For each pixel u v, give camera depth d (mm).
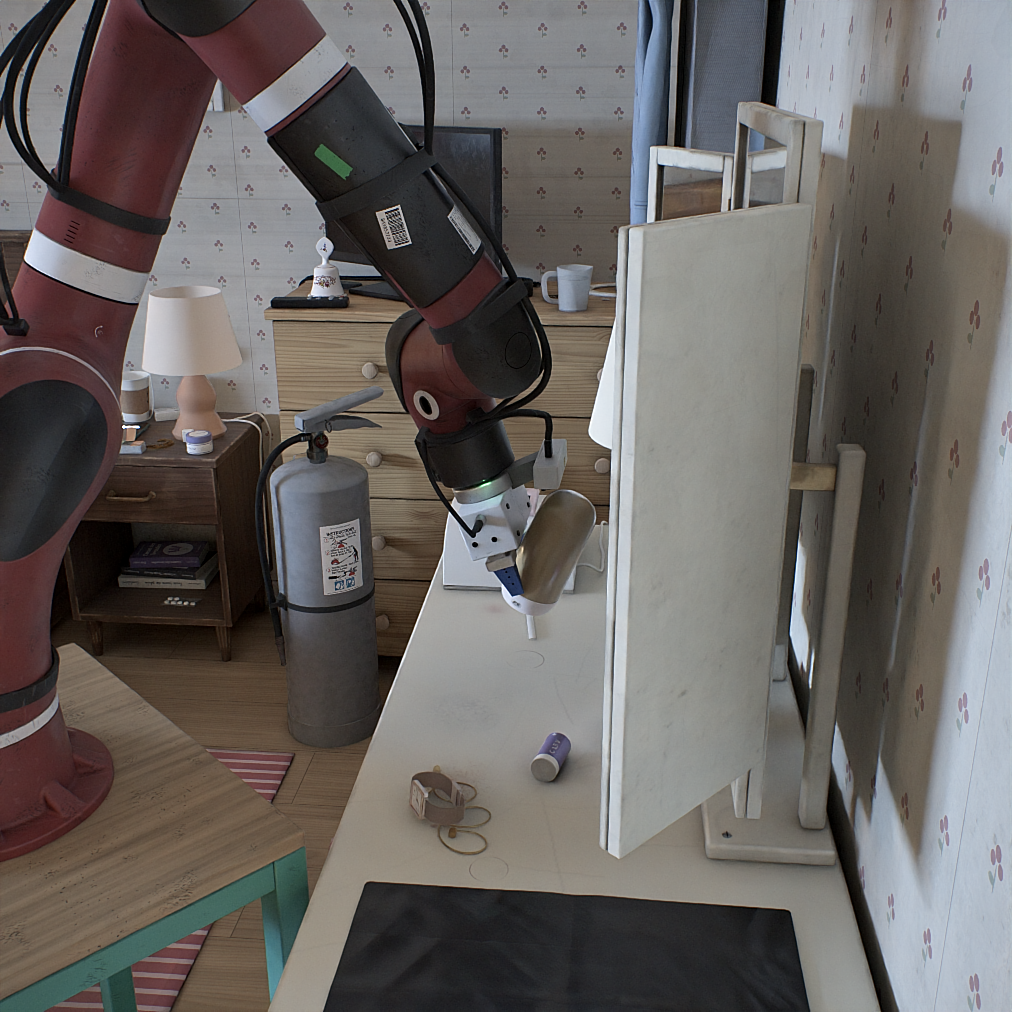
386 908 931
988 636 662
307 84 889
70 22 2700
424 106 920
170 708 2672
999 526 649
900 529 870
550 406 2489
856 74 1101
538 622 1410
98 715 1156
